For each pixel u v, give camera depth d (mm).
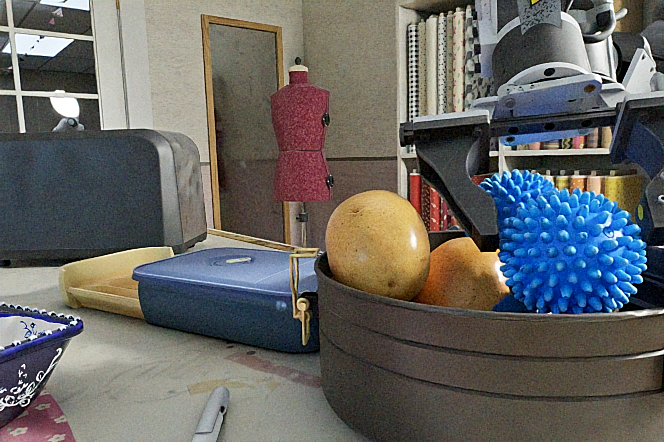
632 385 195
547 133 315
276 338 349
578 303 236
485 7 345
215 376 321
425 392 212
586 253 232
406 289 254
